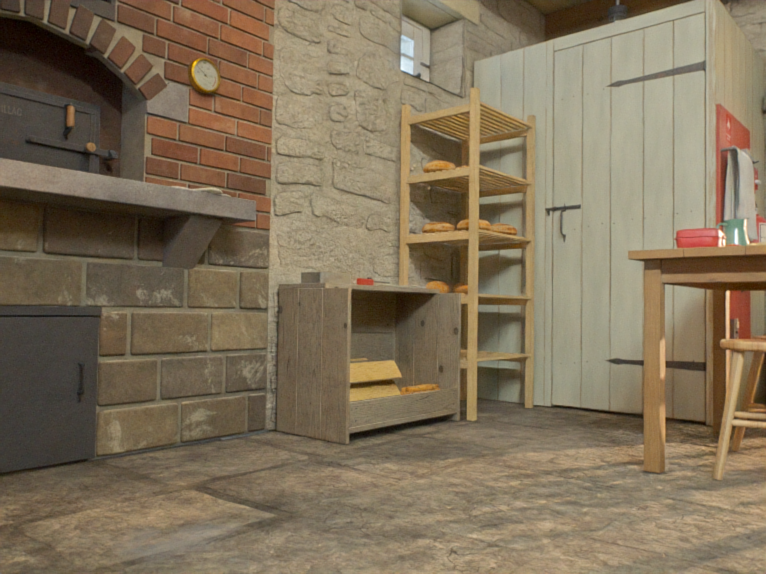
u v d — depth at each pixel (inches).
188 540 59.35
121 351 92.64
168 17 98.73
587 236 141.98
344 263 127.80
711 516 69.21
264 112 112.43
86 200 82.81
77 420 87.28
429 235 134.37
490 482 81.30
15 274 82.13
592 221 141.36
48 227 85.09
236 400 107.32
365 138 133.29
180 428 100.08
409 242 137.72
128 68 93.70
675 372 129.26
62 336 85.90
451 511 69.58
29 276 83.38
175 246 96.01
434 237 133.53
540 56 150.90
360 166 132.01
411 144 144.60
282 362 112.67
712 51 126.79
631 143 136.43
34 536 60.18
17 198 82.04
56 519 64.97
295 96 118.91
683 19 130.51
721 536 62.99
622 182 137.39
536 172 150.58
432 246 149.56
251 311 110.45
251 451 97.04
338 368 103.93
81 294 88.86
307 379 108.48
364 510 69.60
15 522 64.31
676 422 128.10
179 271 99.82
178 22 99.99
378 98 136.33
